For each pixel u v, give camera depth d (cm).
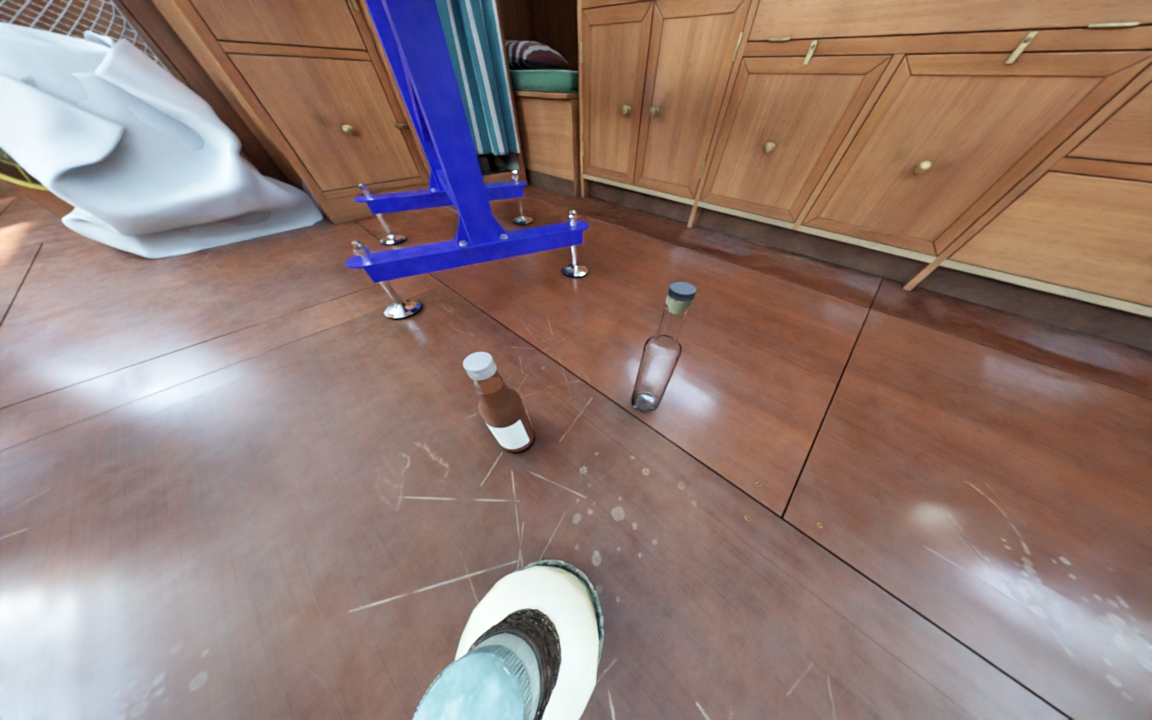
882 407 48.3
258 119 78.2
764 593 30.2
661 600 29.6
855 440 43.6
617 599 29.6
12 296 65.9
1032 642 27.9
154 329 58.6
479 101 114.6
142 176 72.7
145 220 72.9
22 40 58.4
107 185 69.0
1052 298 64.7
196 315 62.3
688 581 30.8
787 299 72.2
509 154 138.3
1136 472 40.9
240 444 41.0
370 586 29.9
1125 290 55.6
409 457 40.1
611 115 101.4
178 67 85.7
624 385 50.5
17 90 59.1
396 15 34.8
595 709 24.4
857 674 26.2
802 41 63.5
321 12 75.7
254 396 47.1
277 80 76.7
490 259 62.9
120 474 37.6
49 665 25.5
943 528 35.1
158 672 25.3
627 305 68.7
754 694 25.2
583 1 86.3
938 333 63.4
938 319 67.3
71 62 62.1
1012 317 68.6
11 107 60.4
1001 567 32.3
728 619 28.7
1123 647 27.8
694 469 39.8
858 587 30.7
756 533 34.2
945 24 51.7
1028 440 44.3
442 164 48.5
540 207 120.1
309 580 30.2
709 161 89.5
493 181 131.8
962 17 50.3
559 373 52.3
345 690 24.8
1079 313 63.5
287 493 36.4
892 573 31.7
